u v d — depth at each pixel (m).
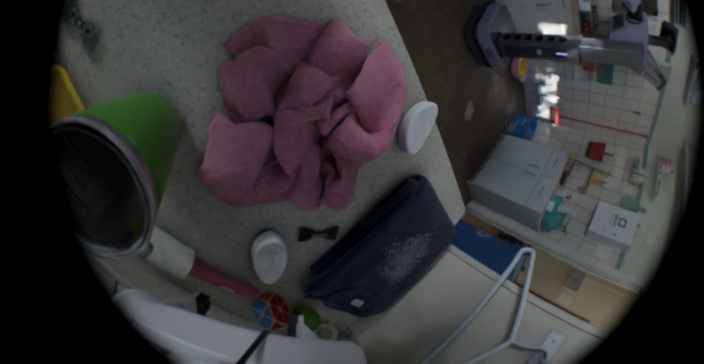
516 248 1.505
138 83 0.185
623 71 1.514
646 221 1.077
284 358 0.096
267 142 0.241
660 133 1.335
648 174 1.296
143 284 0.159
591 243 1.328
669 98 1.141
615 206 1.325
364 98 0.287
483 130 2.245
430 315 0.417
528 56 1.527
